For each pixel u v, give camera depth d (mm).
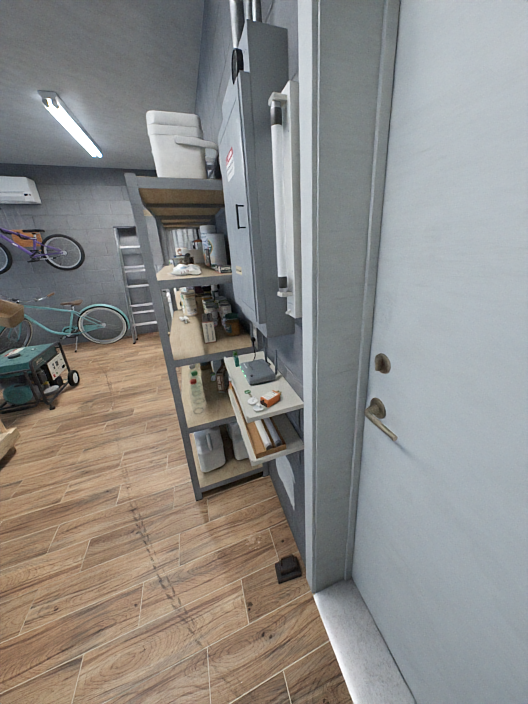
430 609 668
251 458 833
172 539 1282
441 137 453
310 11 455
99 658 916
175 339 1449
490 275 414
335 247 604
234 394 1175
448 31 416
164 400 2474
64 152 3046
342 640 926
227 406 1468
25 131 2492
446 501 566
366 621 970
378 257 645
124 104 2119
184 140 1052
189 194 1220
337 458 841
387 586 844
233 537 1277
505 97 361
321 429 773
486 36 370
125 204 3870
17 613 1043
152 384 2782
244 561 1178
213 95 1412
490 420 449
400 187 550
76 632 982
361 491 906
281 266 672
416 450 627
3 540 1315
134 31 1423
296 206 621
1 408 2329
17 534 1340
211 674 870
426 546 646
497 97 369
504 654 494
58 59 1599
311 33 464
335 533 971
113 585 1116
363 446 848
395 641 851
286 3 552
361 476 890
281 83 592
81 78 1781
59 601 1072
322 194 554
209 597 1062
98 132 2586
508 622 476
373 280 660
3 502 1520
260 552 1209
